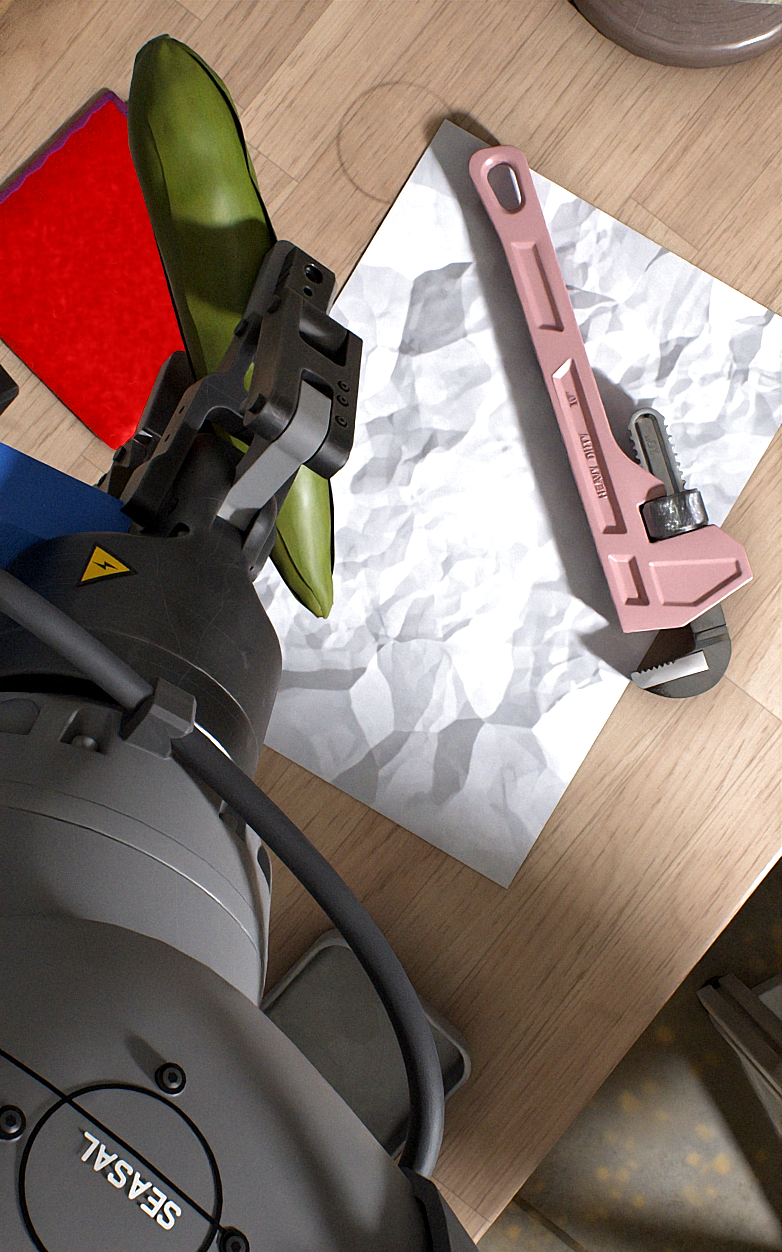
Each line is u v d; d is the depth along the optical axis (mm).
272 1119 276
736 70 806
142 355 798
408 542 799
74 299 798
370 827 796
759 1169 1664
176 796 352
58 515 415
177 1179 258
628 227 803
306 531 516
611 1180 1664
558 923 794
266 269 476
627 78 806
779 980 1543
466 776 796
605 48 806
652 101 806
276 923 794
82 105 805
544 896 795
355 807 796
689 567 776
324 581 527
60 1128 255
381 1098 789
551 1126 792
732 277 803
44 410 801
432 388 801
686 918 795
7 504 406
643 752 797
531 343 801
